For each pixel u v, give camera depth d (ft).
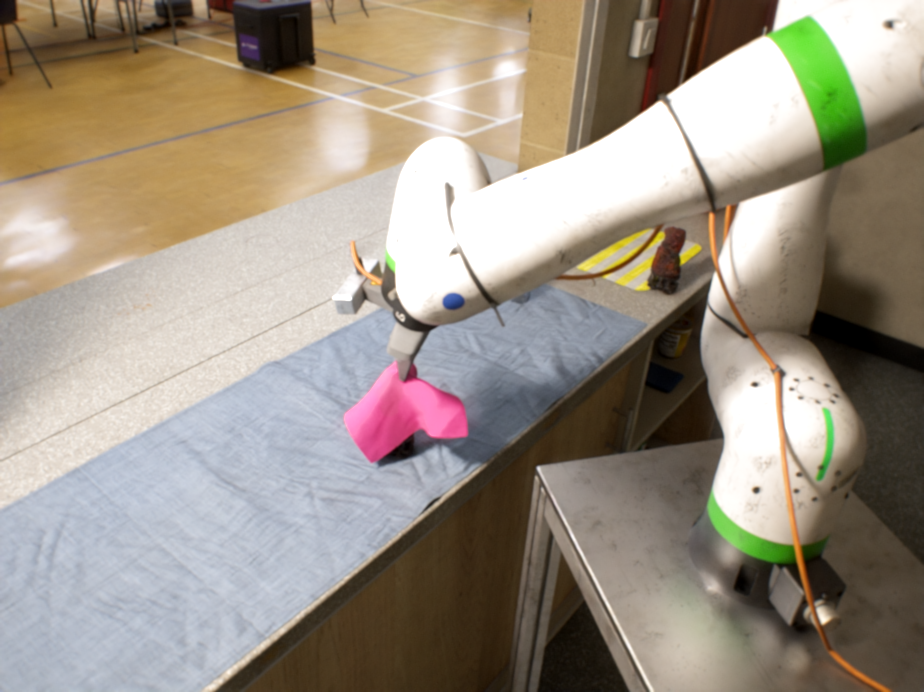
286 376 4.052
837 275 10.087
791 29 2.018
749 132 2.000
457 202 2.376
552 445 4.693
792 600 2.734
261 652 2.736
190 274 4.984
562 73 6.105
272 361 4.182
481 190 2.354
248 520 3.212
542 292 4.995
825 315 10.380
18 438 3.597
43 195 13.203
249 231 5.552
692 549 3.071
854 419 2.577
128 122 16.597
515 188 2.248
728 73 2.041
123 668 2.640
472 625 4.570
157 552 3.071
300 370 4.151
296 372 4.124
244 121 16.988
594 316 4.772
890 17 1.886
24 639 2.715
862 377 9.722
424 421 3.406
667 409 6.255
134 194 13.410
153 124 16.559
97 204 12.993
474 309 2.373
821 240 2.863
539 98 6.330
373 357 4.284
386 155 15.609
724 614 2.863
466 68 21.828
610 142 2.192
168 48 22.216
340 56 22.305
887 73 1.895
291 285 4.925
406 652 3.984
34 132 15.817
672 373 6.622
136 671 2.633
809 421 2.542
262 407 3.872
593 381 4.270
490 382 4.138
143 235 12.099
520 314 4.751
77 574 2.962
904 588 3.003
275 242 5.424
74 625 2.773
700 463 3.566
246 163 14.884
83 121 16.524
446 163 2.586
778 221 2.810
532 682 4.220
